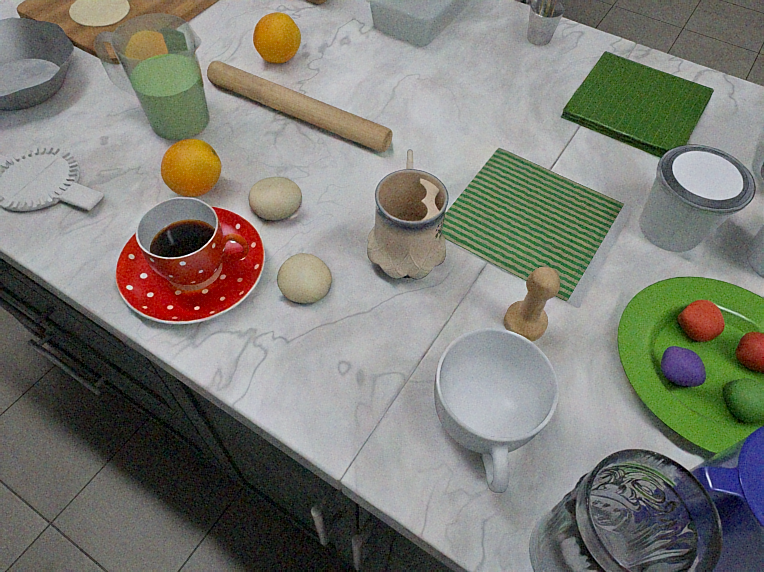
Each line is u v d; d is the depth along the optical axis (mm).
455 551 483
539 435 540
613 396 564
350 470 518
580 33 906
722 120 797
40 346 1133
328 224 677
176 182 654
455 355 535
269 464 874
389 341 592
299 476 803
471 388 557
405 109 796
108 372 1106
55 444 1368
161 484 1321
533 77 842
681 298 614
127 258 621
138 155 733
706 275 649
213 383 562
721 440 526
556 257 655
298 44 821
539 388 525
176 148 650
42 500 1297
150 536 1260
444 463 523
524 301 569
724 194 597
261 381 564
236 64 842
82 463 1344
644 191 719
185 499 1304
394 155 745
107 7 884
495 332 521
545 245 665
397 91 817
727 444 524
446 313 613
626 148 762
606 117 777
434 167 734
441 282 635
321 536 715
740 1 2511
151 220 590
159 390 912
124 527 1269
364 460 523
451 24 912
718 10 2469
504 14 931
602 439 540
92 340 989
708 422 538
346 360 579
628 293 632
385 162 737
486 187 713
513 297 626
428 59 860
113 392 1443
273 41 796
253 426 556
